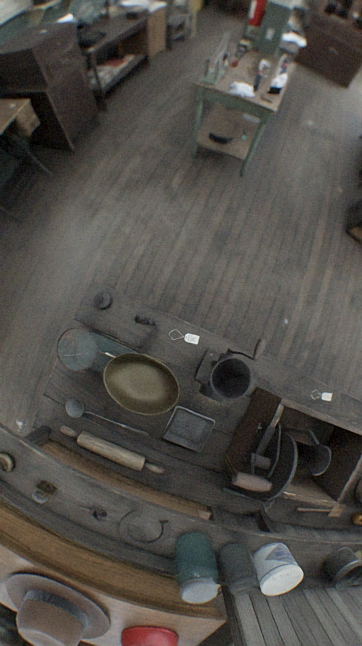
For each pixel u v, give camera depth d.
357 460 0.638
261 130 1.251
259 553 0.458
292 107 1.905
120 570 0.415
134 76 1.919
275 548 0.451
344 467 0.678
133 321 0.882
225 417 0.857
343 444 0.746
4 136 1.232
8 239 1.729
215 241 1.740
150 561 0.438
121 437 0.846
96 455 0.838
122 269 1.714
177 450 0.844
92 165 1.792
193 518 0.489
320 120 1.900
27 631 0.204
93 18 1.165
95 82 1.555
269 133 1.852
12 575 0.316
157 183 1.778
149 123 1.840
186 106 1.869
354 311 1.712
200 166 1.798
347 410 0.861
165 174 1.786
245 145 1.611
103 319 0.881
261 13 0.807
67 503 0.481
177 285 1.708
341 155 1.856
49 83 1.024
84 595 0.318
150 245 1.731
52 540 0.421
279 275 1.725
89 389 0.859
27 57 0.776
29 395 1.629
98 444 0.790
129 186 1.773
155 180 1.780
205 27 2.091
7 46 0.714
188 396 0.862
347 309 1.712
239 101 1.102
